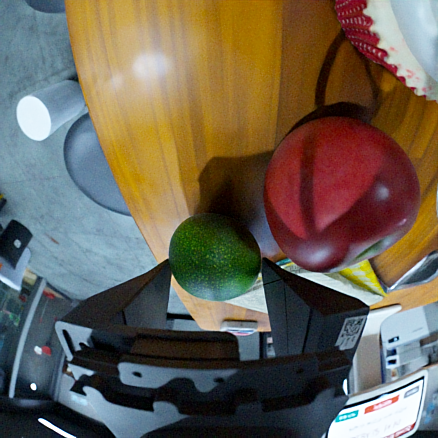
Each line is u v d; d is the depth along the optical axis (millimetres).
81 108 681
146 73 79
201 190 132
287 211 67
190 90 86
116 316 60
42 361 2476
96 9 51
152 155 114
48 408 1593
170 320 2857
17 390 1667
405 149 94
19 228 1450
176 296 2315
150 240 178
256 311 320
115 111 93
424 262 194
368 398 220
